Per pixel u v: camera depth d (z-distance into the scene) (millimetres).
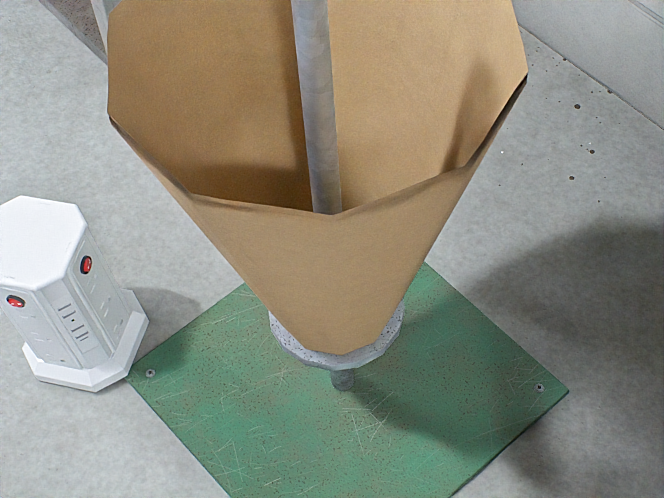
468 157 1192
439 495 1539
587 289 1712
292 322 1318
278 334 1445
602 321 1682
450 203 1060
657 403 1608
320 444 1585
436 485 1546
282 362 1656
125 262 1770
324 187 1235
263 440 1592
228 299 1716
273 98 1318
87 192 1845
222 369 1653
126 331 1649
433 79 1249
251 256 1107
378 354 1433
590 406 1610
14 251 1469
